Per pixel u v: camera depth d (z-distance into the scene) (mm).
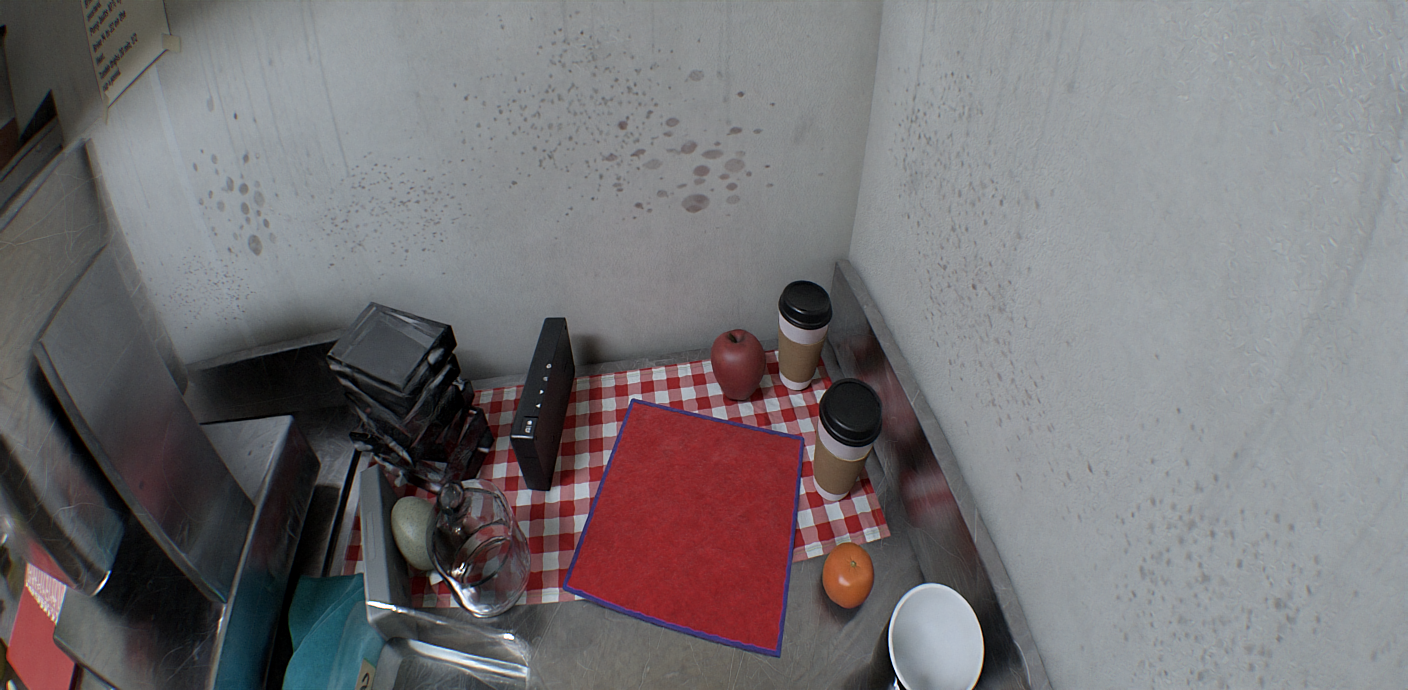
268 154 389
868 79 487
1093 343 238
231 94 334
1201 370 153
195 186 367
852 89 493
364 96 396
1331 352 66
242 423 419
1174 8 132
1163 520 177
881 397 512
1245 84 99
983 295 356
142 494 192
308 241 462
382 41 372
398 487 497
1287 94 74
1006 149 303
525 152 475
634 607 424
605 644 402
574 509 493
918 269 456
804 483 512
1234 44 100
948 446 414
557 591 433
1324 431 70
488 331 591
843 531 472
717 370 566
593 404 588
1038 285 288
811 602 426
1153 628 175
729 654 397
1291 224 86
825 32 453
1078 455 255
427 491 498
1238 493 124
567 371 582
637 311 616
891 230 502
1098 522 233
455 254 523
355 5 343
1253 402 117
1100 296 229
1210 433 146
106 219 184
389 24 365
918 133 422
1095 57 200
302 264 476
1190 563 153
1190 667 139
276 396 543
